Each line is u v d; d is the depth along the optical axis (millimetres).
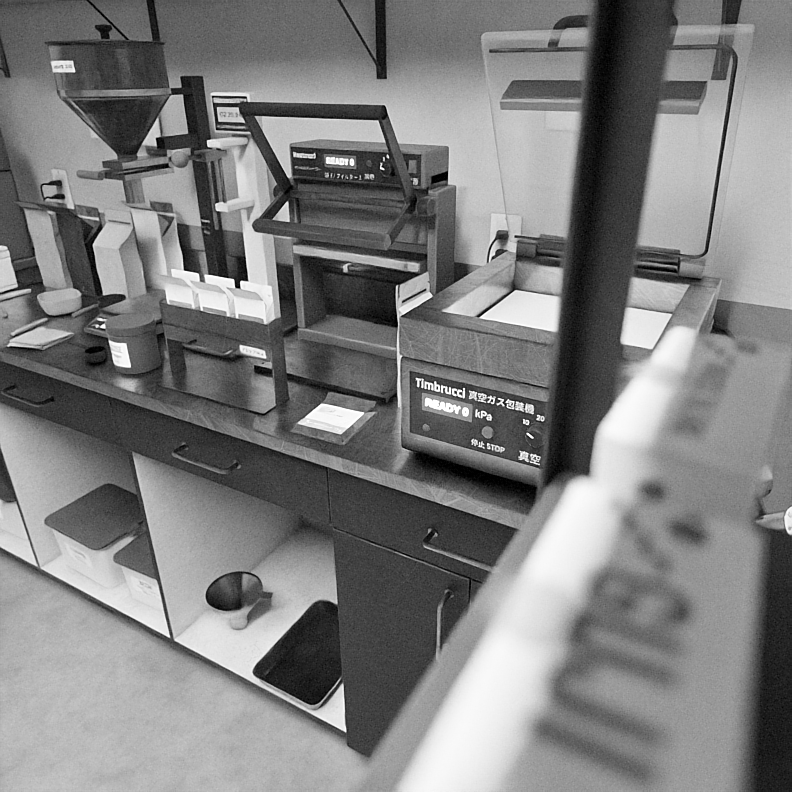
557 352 344
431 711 251
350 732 1453
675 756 109
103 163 1478
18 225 2076
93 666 1789
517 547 335
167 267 1875
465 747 111
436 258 1279
